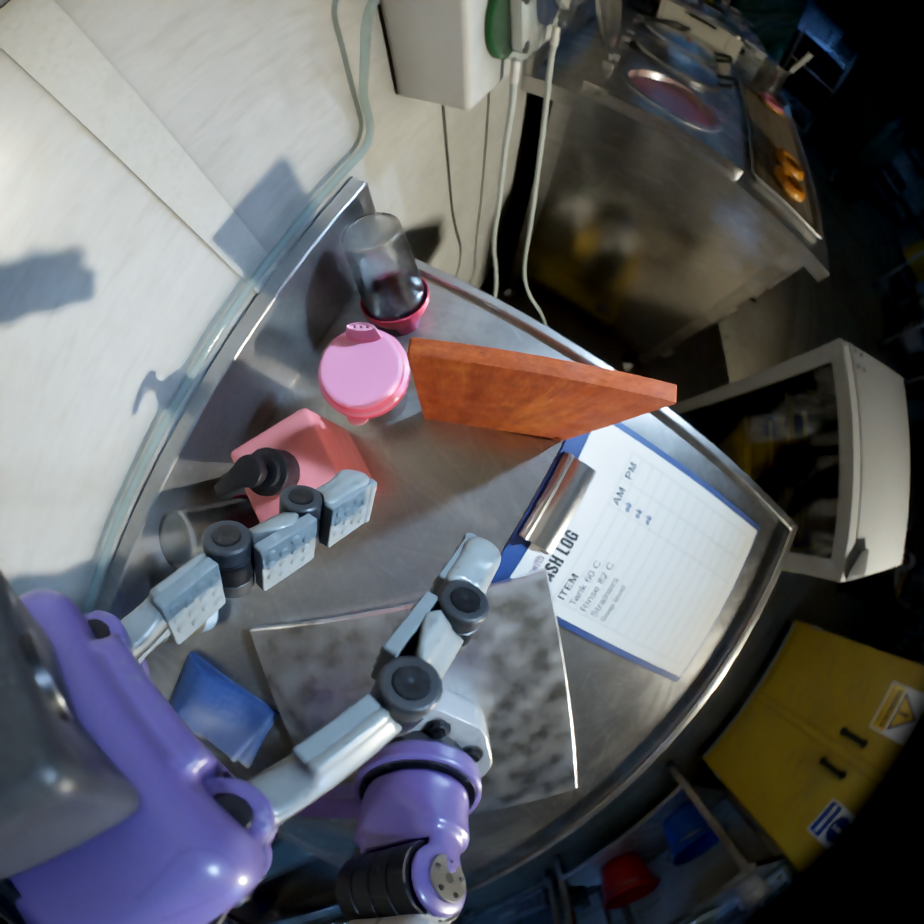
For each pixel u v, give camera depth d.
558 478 0.333
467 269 0.895
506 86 0.413
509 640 0.316
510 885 0.828
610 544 0.320
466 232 0.708
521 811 0.283
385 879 0.107
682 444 0.320
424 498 0.368
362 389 0.275
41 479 0.187
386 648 0.064
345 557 0.375
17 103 0.058
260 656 0.359
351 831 0.316
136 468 0.280
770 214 0.308
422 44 0.185
